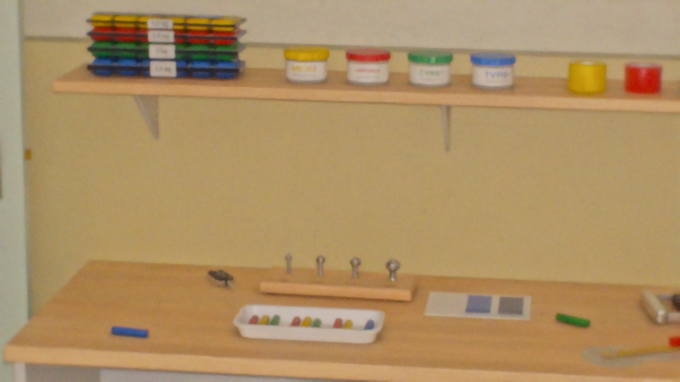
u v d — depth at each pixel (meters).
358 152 3.501
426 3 3.415
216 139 3.533
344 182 3.519
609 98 3.190
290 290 3.380
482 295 3.394
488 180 3.481
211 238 3.583
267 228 3.562
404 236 3.530
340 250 3.554
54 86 3.311
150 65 3.350
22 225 3.473
